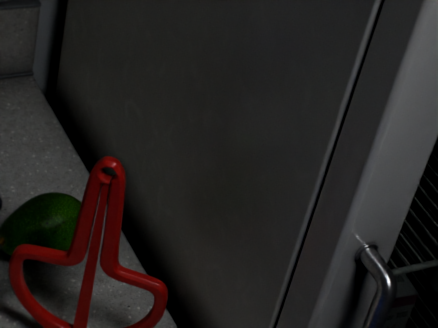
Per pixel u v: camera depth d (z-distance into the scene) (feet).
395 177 3.276
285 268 3.642
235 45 3.691
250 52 3.619
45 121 4.873
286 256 3.626
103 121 4.683
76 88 4.871
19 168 4.635
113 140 4.627
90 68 4.712
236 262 3.910
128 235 4.647
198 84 3.944
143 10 4.215
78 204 4.255
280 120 3.531
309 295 3.558
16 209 4.227
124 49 4.406
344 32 3.177
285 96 3.485
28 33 4.938
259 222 3.736
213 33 3.800
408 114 3.121
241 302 3.924
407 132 3.169
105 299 4.234
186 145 4.091
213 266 4.059
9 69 5.016
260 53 3.569
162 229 4.367
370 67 3.113
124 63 4.425
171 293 4.387
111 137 4.640
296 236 3.556
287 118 3.495
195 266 4.179
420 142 3.223
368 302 3.632
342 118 3.268
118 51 4.455
